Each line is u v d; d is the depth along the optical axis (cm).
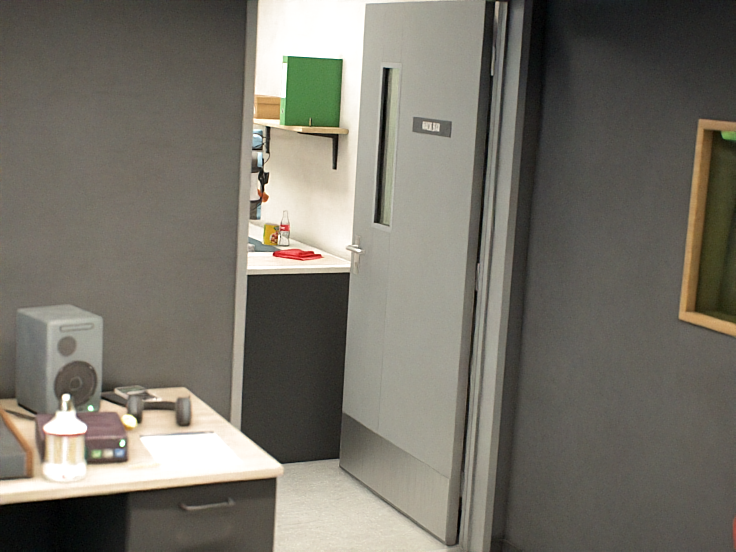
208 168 397.3
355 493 537.9
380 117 525.4
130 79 381.5
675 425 385.6
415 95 497.5
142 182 388.7
